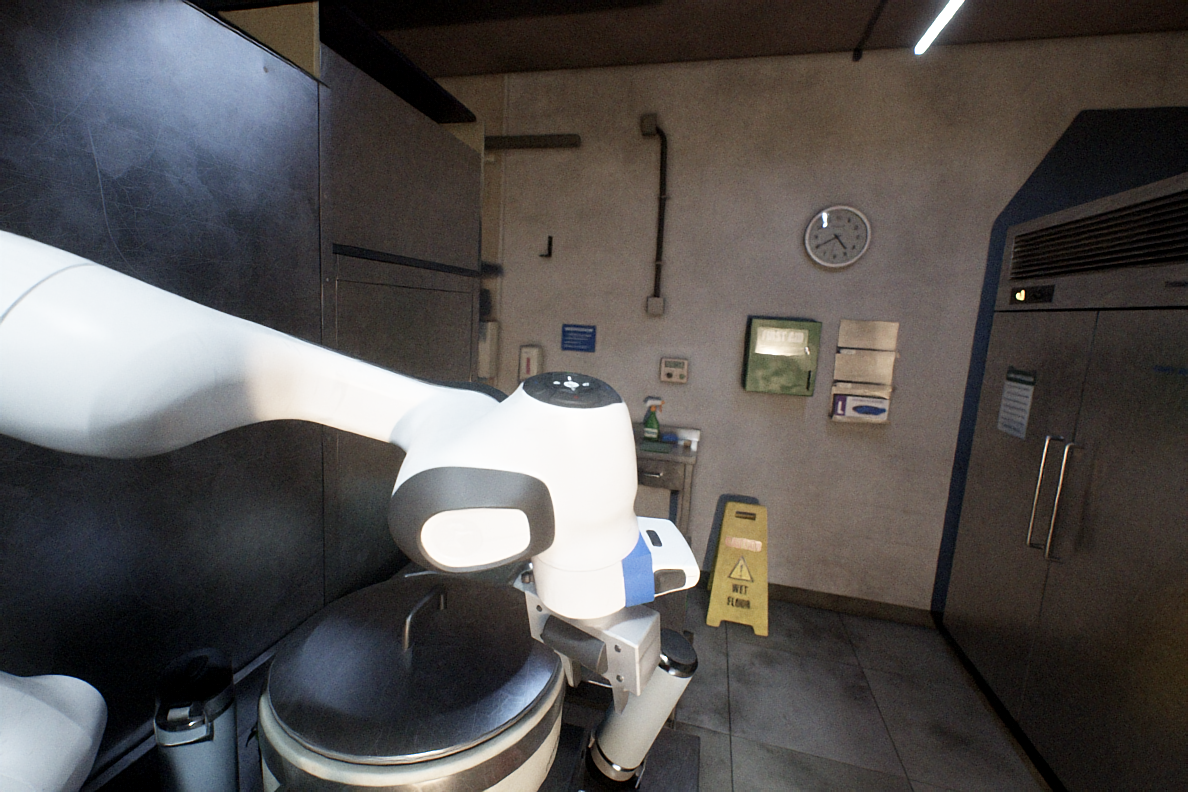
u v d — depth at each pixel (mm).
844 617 2774
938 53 2412
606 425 340
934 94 2435
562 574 374
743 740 1927
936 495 2636
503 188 3023
